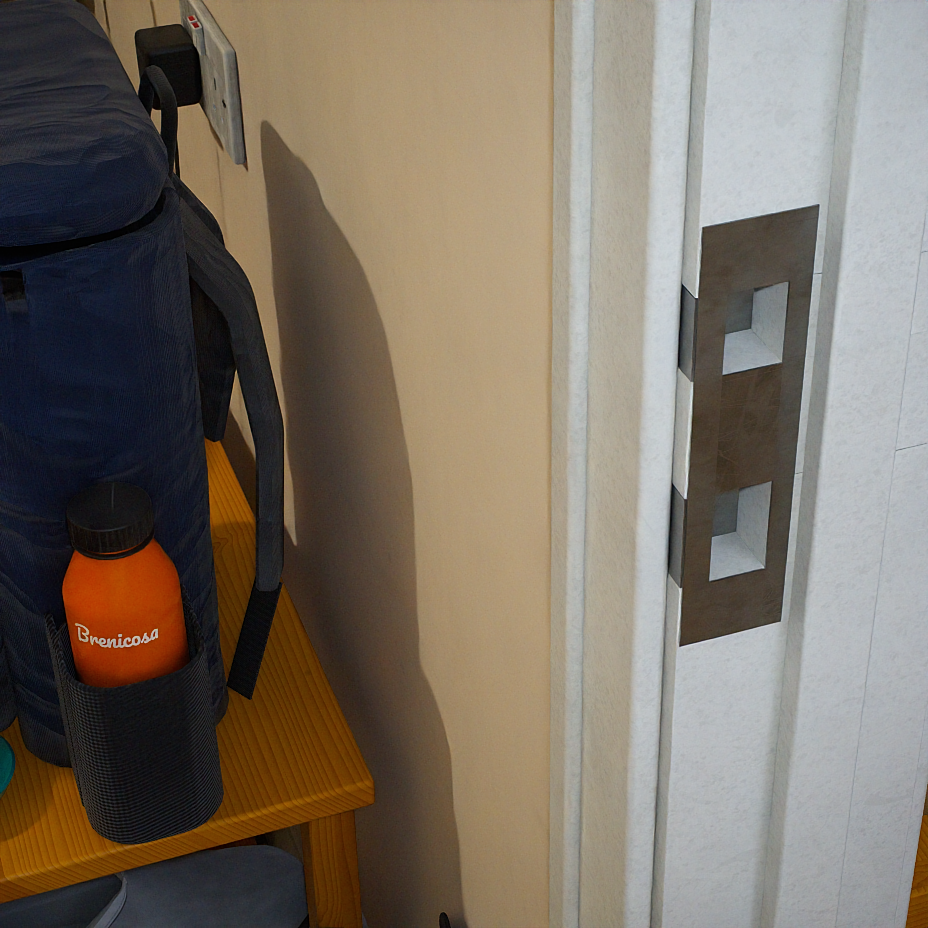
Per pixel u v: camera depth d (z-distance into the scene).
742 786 0.835
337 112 1.117
